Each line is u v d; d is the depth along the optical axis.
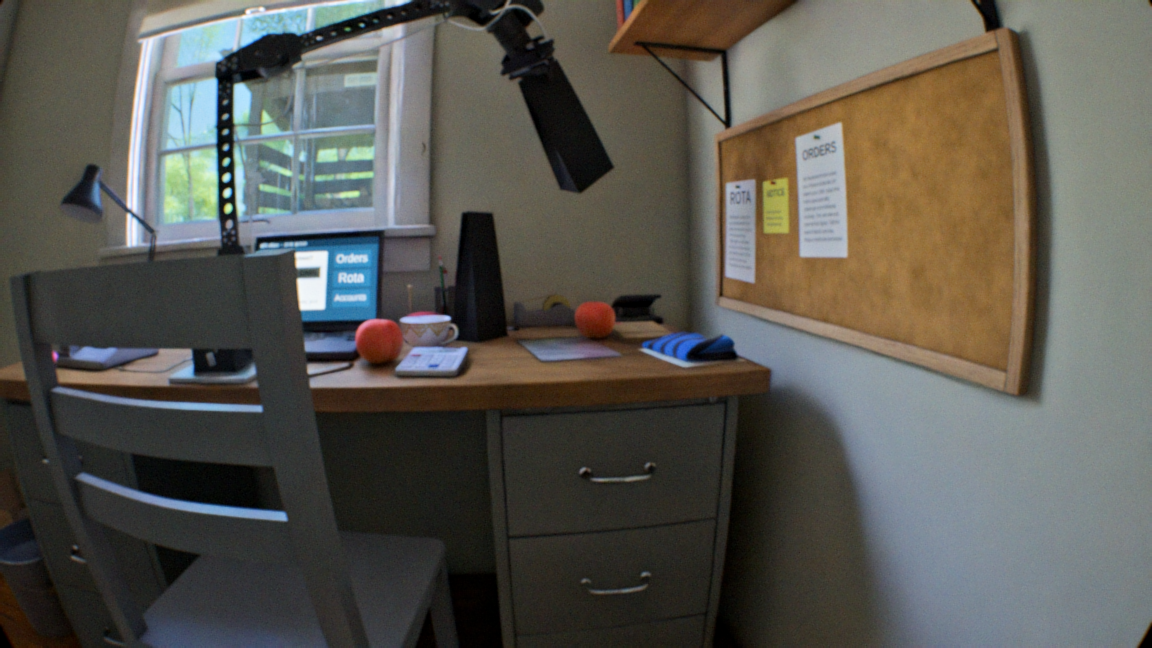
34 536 0.982
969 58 0.513
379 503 1.534
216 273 0.412
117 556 0.824
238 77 0.820
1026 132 0.447
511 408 0.866
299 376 0.442
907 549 0.677
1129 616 0.276
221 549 0.465
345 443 1.499
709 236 1.440
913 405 0.695
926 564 0.630
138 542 0.831
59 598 0.871
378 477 1.525
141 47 1.228
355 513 1.526
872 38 0.715
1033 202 0.457
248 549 0.469
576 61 1.475
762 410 1.170
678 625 1.021
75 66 1.195
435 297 1.392
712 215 1.413
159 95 1.325
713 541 1.006
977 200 0.543
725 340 0.994
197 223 1.403
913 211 0.666
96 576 0.484
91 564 0.480
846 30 0.777
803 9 0.891
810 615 0.918
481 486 1.574
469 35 1.422
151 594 0.844
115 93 1.248
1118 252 0.352
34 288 0.409
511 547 0.945
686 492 0.983
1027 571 0.444
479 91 1.447
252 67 0.805
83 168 1.256
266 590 0.715
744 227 1.200
